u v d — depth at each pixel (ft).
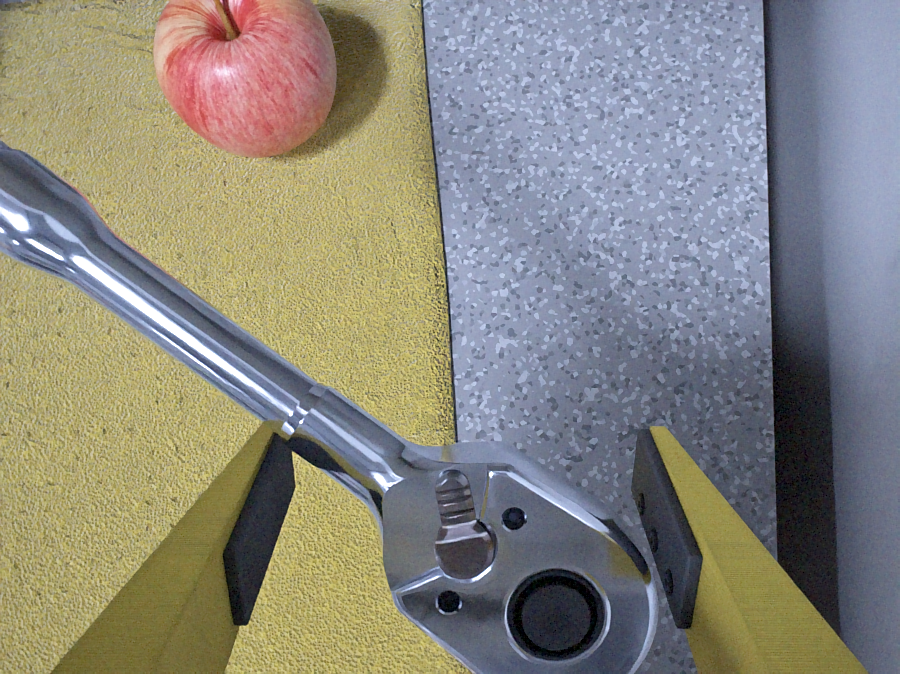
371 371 1.048
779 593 0.288
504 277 1.081
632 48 1.156
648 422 1.029
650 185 1.105
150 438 1.040
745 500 1.001
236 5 0.949
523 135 1.130
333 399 0.380
